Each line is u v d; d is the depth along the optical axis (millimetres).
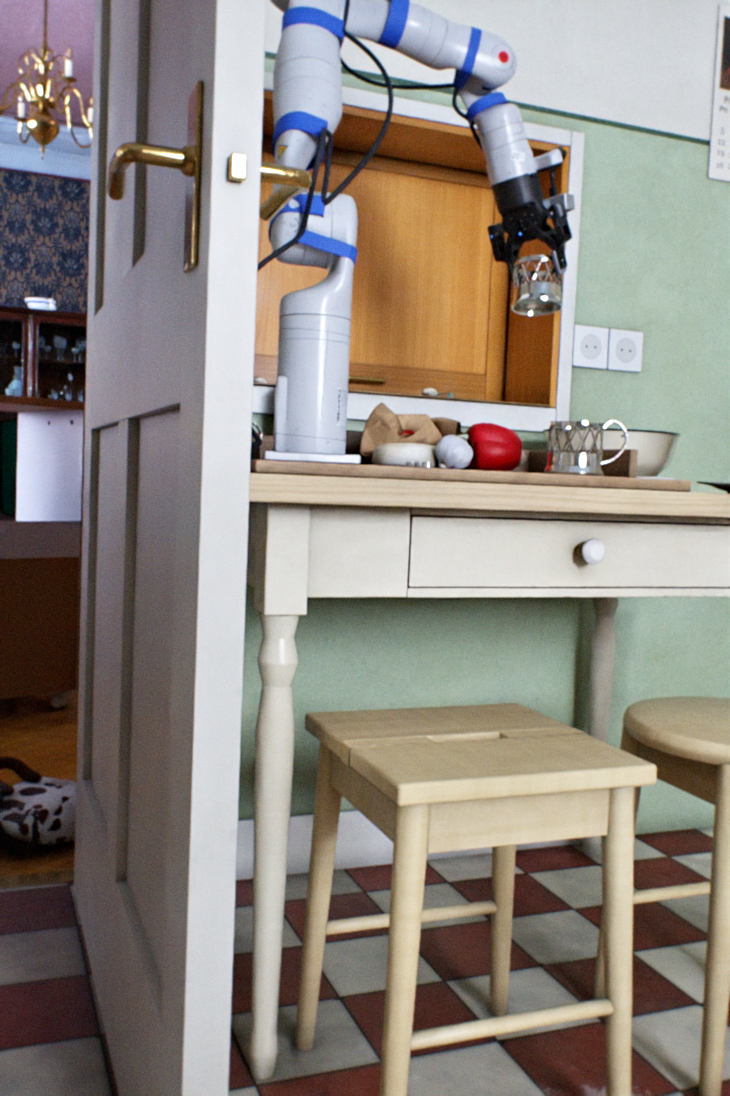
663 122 2098
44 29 4566
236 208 800
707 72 2128
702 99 2129
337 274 1245
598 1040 1384
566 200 1612
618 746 2182
